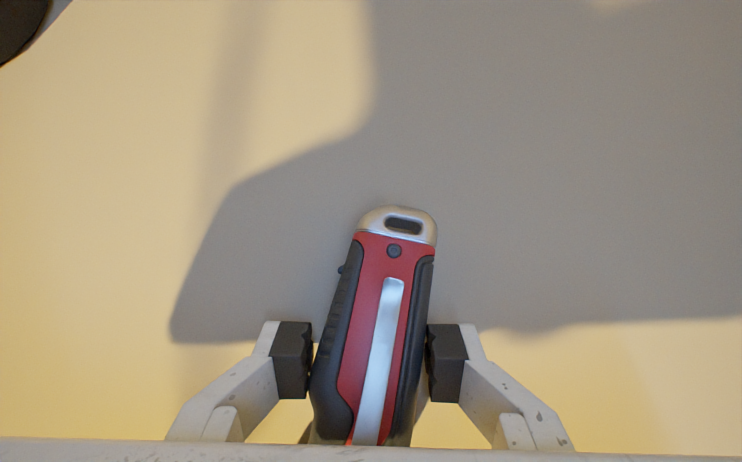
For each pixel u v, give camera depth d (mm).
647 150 149
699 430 122
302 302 132
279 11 165
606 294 134
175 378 125
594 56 161
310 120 151
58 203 141
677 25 165
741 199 144
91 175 144
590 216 141
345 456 68
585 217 141
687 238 139
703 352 129
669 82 157
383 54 160
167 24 163
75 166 145
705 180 146
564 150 149
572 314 132
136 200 141
